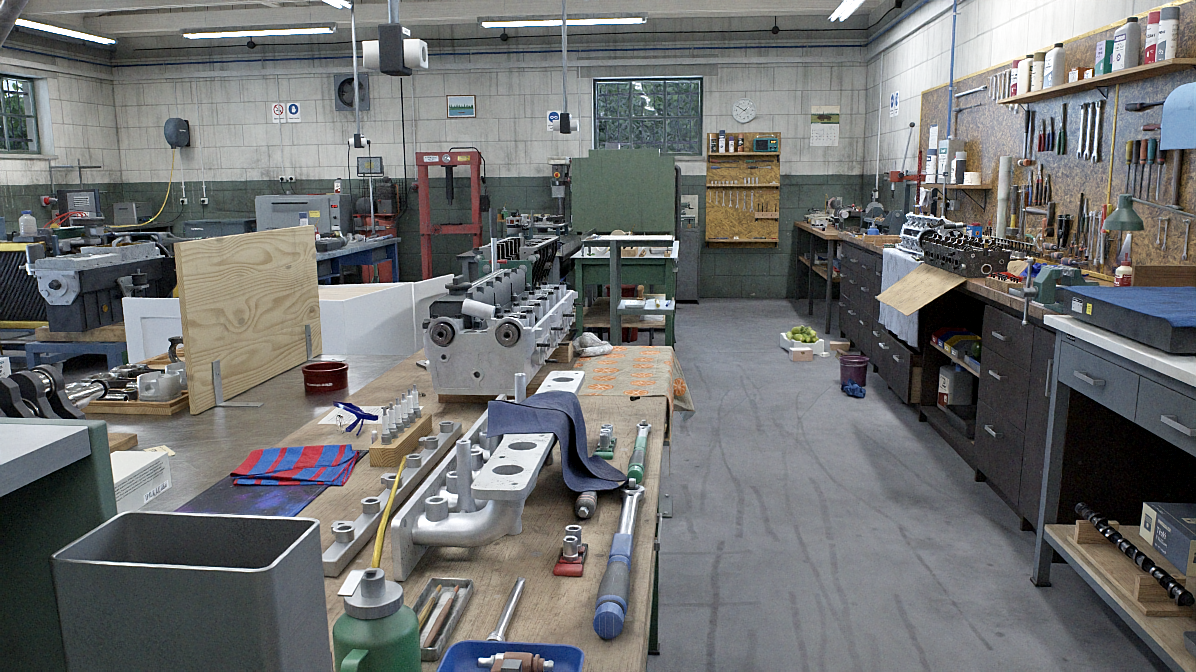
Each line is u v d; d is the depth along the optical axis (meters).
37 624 0.397
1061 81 4.111
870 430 4.609
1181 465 2.887
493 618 0.912
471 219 9.776
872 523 3.374
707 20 9.129
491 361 1.664
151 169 10.029
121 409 1.836
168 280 4.404
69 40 9.031
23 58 8.473
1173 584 2.146
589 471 1.346
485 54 9.419
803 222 9.166
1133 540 2.647
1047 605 2.700
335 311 3.360
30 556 0.390
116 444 1.556
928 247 4.336
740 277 9.607
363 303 3.495
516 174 9.633
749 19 9.086
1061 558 2.988
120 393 1.884
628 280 5.427
